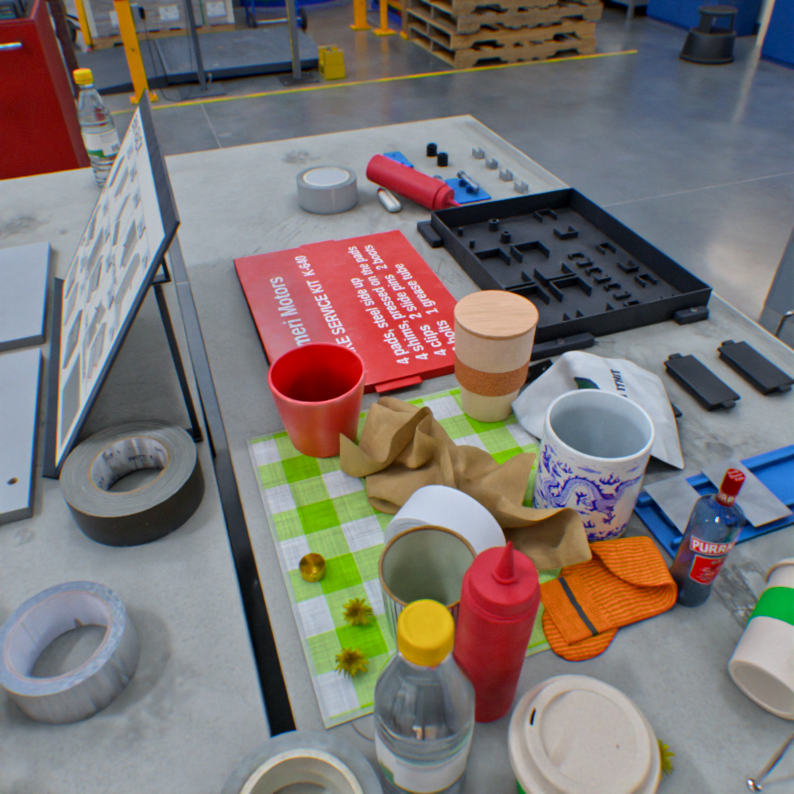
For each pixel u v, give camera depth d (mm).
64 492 671
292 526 696
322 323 957
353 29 6224
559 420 681
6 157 2760
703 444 780
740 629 600
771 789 499
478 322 732
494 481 706
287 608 625
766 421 809
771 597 552
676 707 548
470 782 507
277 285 1038
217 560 667
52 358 892
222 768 518
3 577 654
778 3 4990
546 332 906
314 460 769
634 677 568
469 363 752
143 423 745
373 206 1285
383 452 709
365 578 647
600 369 809
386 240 1146
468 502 588
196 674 576
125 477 755
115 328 692
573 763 411
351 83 4904
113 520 653
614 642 593
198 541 685
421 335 930
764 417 814
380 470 717
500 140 1545
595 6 5235
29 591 642
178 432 735
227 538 688
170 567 661
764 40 5179
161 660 587
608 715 433
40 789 507
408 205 1285
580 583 629
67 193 1358
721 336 944
